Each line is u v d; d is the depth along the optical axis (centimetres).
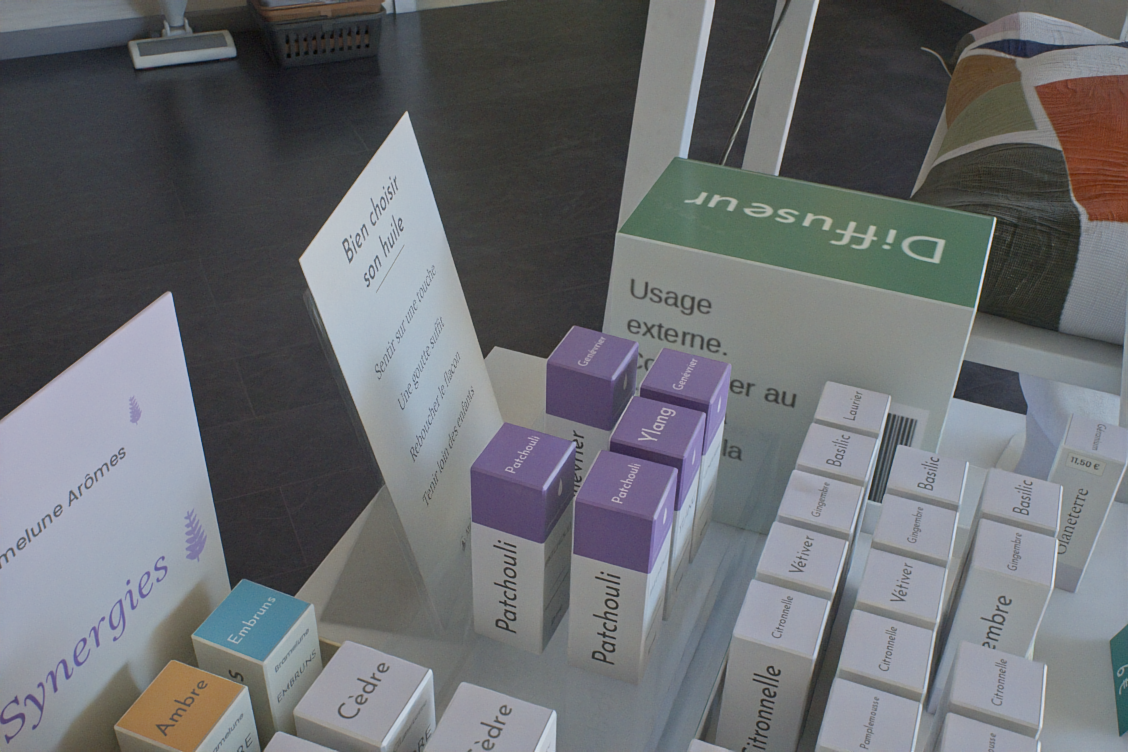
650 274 57.9
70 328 216.0
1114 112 72.8
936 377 55.0
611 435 44.2
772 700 43.4
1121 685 55.8
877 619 42.9
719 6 367.4
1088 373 66.5
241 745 43.8
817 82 319.0
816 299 55.1
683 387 46.7
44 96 300.3
